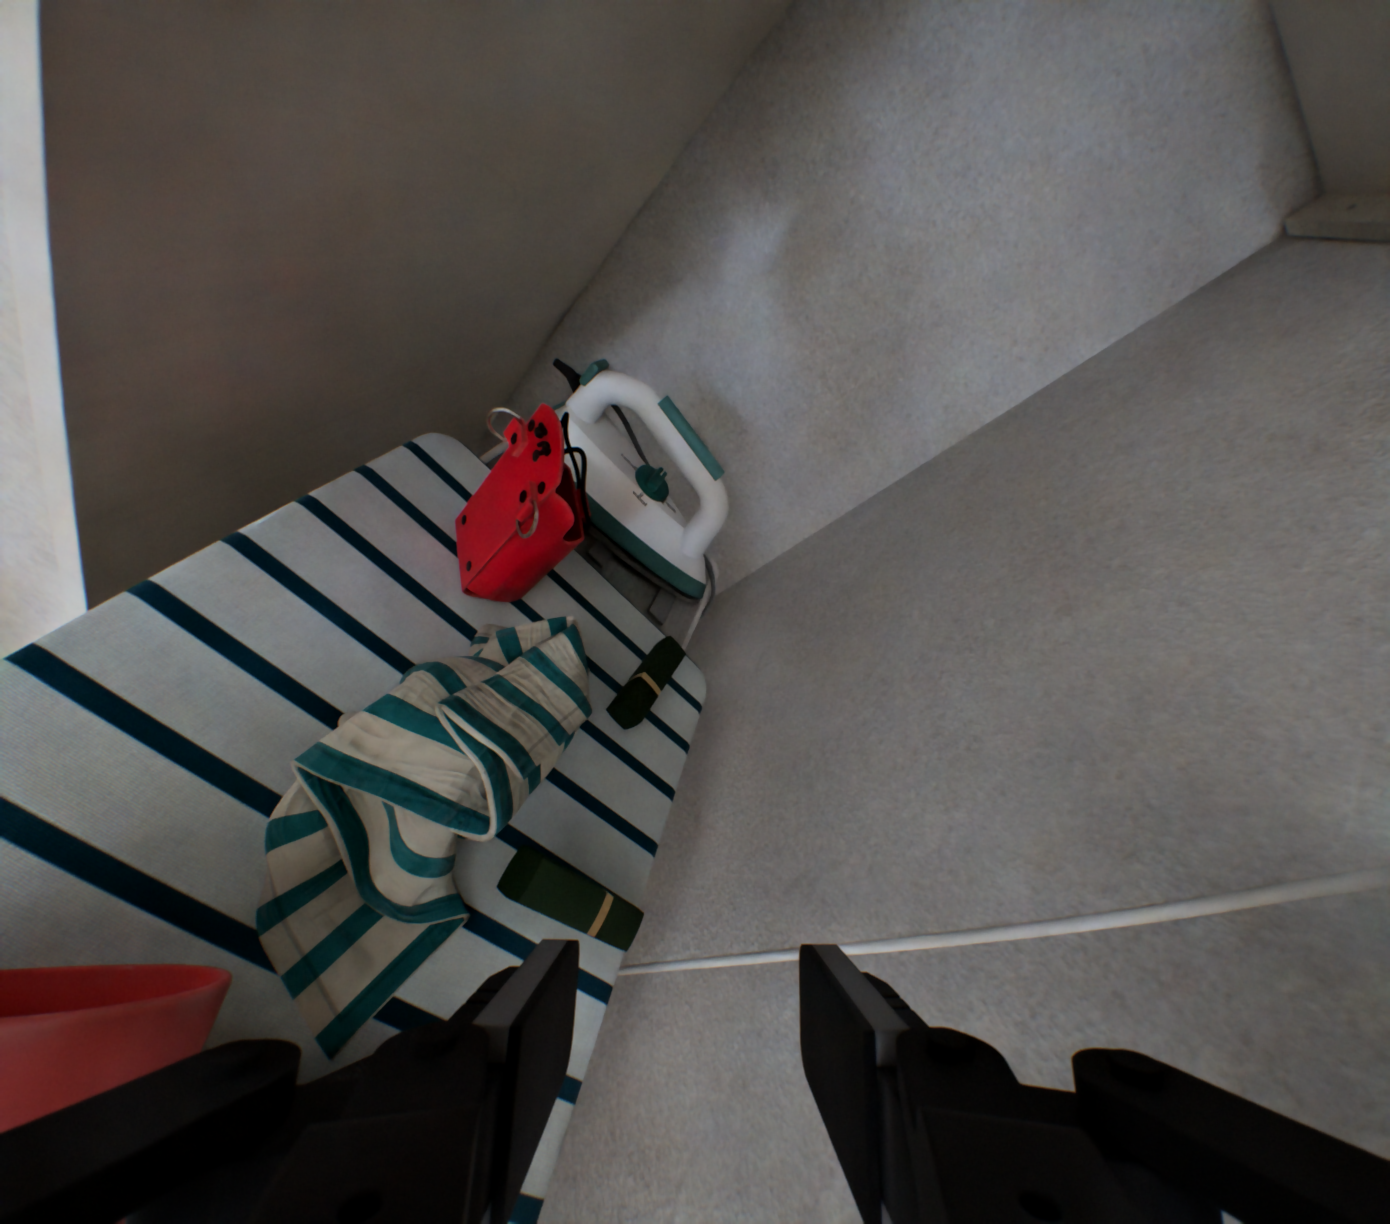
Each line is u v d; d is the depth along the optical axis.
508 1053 0.059
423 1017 0.243
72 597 0.335
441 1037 0.052
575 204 0.468
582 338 0.734
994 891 0.277
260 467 0.389
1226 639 0.278
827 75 0.503
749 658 0.692
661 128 0.480
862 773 0.407
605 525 0.506
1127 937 0.223
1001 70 0.469
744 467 0.800
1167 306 0.548
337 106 0.212
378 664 0.301
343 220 0.266
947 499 0.609
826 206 0.571
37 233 0.163
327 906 0.233
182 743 0.223
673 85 0.430
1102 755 0.285
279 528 0.292
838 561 0.704
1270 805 0.217
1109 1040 0.203
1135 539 0.371
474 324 0.501
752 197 0.583
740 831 0.462
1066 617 0.369
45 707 0.196
